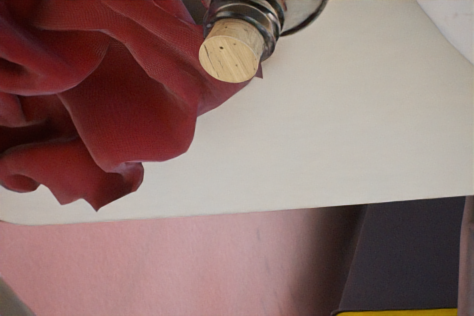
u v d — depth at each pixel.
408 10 0.298
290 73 0.337
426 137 0.343
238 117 0.363
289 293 1.135
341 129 0.353
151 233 0.821
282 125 0.360
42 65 0.315
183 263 0.874
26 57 0.312
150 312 0.805
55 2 0.310
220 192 0.405
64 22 0.312
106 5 0.303
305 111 0.350
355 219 1.437
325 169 0.374
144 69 0.324
